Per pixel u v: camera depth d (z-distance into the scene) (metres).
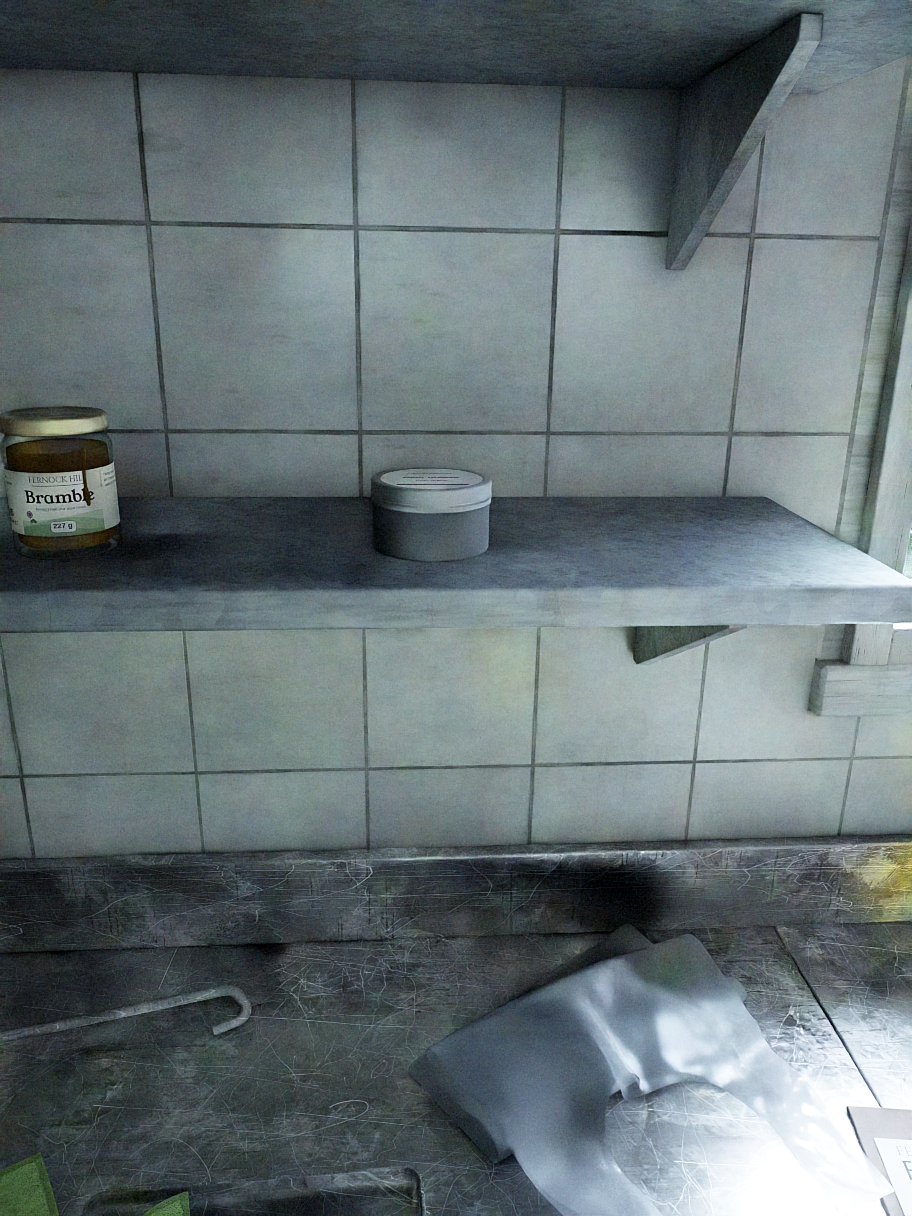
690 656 0.822
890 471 0.756
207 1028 0.767
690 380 0.742
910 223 0.711
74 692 0.791
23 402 0.711
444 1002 0.799
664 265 0.711
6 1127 0.675
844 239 0.715
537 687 0.821
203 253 0.685
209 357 0.710
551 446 0.751
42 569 0.548
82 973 0.825
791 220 0.707
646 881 0.872
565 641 0.808
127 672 0.789
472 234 0.694
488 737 0.834
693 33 0.515
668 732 0.845
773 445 0.764
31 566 0.553
